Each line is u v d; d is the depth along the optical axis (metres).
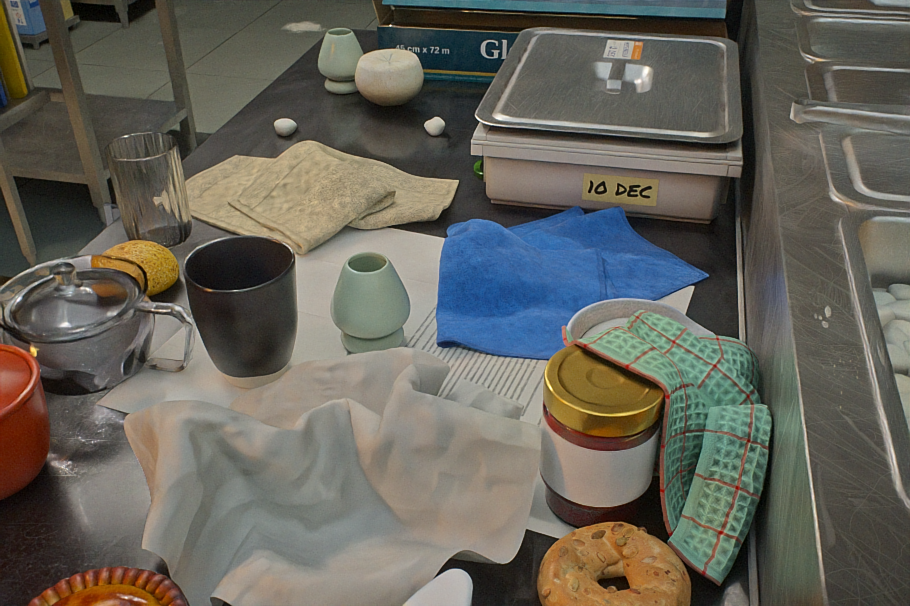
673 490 0.580
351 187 0.930
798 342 0.544
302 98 1.231
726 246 0.894
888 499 0.439
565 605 0.515
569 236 0.883
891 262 0.679
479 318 0.786
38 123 2.882
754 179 0.864
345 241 0.908
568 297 0.800
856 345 0.541
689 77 1.009
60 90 2.456
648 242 0.897
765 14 1.085
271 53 4.042
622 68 1.014
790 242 0.642
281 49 4.087
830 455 0.464
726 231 0.919
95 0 4.299
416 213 0.927
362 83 1.166
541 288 0.800
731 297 0.819
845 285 0.595
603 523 0.567
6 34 2.279
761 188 0.799
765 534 0.555
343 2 4.695
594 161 0.901
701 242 0.901
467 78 1.275
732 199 0.976
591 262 0.840
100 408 0.700
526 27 1.305
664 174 0.905
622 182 0.919
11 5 4.008
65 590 0.502
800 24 1.043
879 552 0.412
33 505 0.617
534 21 1.298
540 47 1.100
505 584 0.558
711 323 0.786
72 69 2.407
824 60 0.944
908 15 1.059
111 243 0.909
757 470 0.563
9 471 0.598
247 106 1.208
